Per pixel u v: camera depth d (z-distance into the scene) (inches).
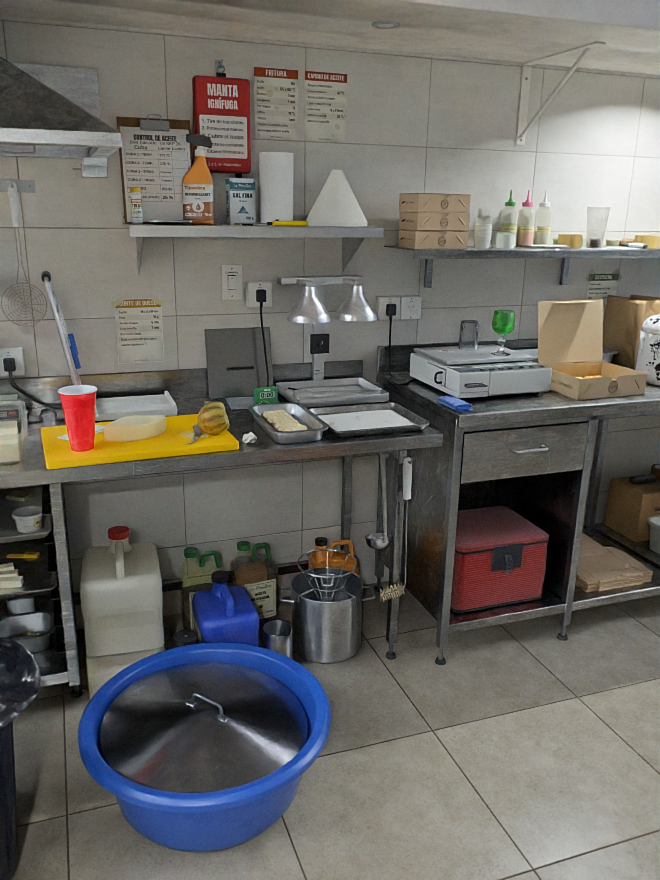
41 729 87.16
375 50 97.31
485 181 108.18
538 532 104.05
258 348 103.45
